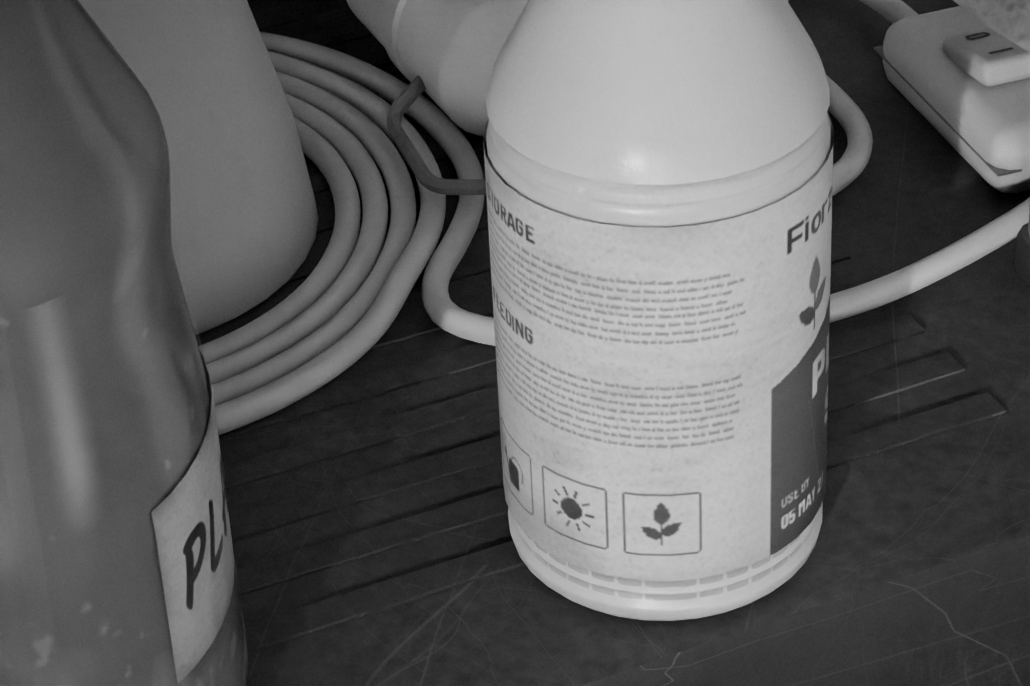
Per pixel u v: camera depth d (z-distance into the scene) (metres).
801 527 0.499
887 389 0.555
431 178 0.605
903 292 0.576
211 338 0.575
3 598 0.419
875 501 0.527
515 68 0.456
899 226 0.606
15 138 0.394
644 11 0.441
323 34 0.681
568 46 0.447
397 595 0.507
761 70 0.448
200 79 0.561
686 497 0.479
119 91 0.415
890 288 0.575
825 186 0.467
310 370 0.556
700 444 0.473
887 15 0.667
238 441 0.547
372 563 0.516
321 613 0.503
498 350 0.489
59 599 0.421
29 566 0.417
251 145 0.575
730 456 0.477
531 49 0.453
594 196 0.449
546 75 0.449
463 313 0.571
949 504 0.526
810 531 0.508
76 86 0.404
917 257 0.595
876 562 0.512
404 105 0.625
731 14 0.445
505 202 0.463
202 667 0.453
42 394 0.406
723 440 0.474
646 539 0.484
